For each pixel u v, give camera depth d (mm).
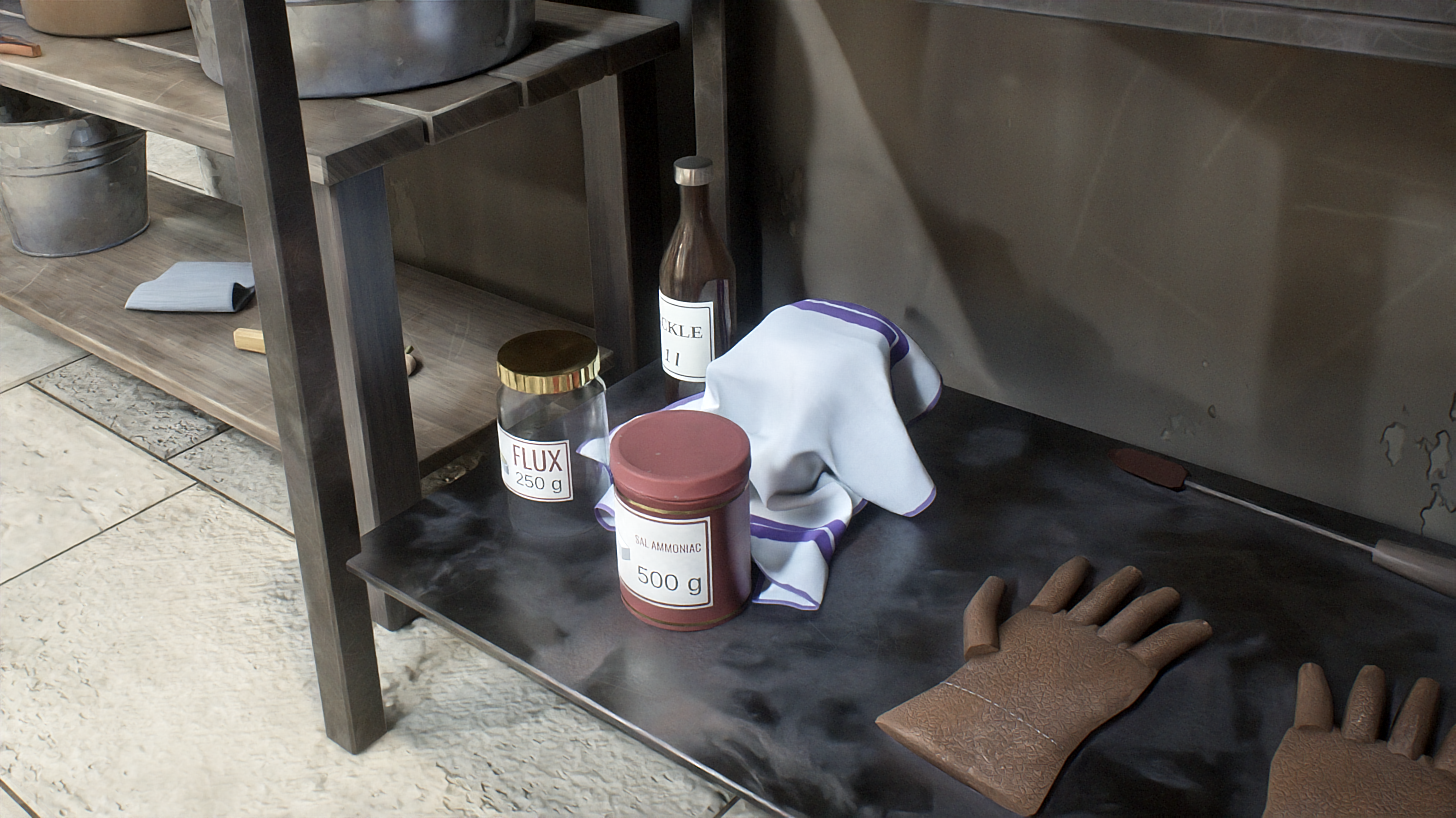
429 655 1378
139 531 1610
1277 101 1136
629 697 1024
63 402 1913
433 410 1523
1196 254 1221
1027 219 1320
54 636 1448
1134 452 1219
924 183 1384
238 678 1368
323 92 1329
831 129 1438
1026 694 969
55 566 1560
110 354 1717
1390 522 1180
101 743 1300
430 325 1710
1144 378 1290
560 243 1771
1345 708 940
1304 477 1217
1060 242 1304
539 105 1719
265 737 1291
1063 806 903
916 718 960
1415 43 513
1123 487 1213
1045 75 1263
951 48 1318
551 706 1300
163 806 1223
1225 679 995
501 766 1237
